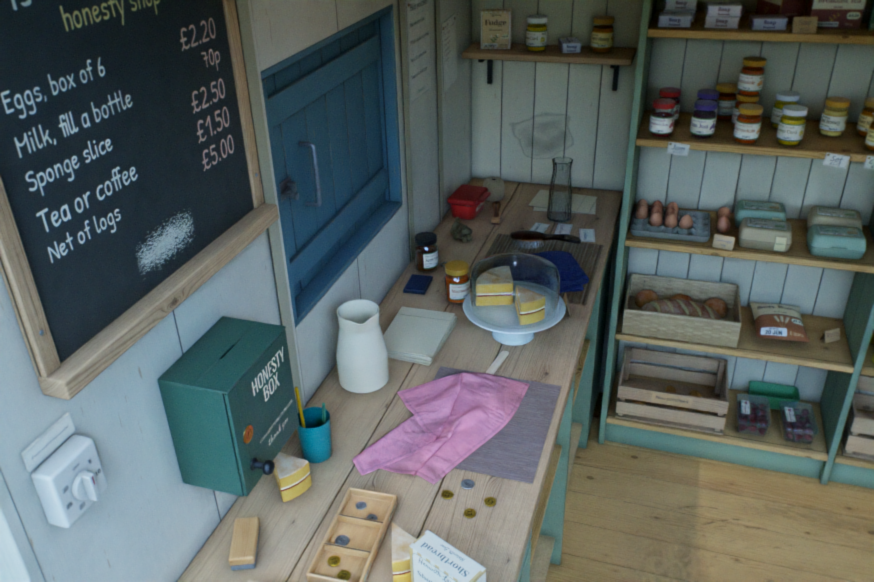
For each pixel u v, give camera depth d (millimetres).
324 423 1593
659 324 2688
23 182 926
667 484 2806
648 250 2891
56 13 939
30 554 1030
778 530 2606
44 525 1051
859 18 2136
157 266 1192
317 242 1826
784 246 2435
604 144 2754
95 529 1152
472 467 1599
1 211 893
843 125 2330
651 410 2862
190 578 1380
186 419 1271
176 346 1287
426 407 1757
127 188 1103
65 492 1029
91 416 1112
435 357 1947
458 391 1801
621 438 2992
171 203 1204
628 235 2596
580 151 2793
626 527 2638
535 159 2860
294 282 1740
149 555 1292
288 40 1507
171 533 1345
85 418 1100
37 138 937
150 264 1175
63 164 982
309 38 1588
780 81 2474
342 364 1805
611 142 2743
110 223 1079
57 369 1012
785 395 2986
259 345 1321
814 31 2122
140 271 1154
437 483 1565
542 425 1706
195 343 1333
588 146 2775
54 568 1080
